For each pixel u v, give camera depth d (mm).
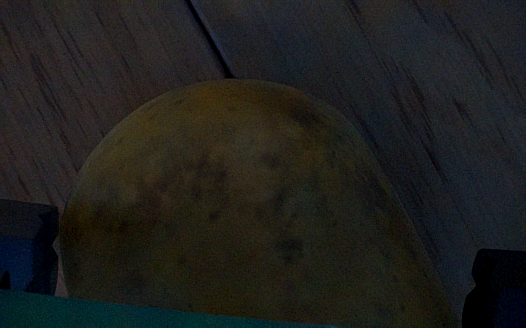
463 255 192
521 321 129
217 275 122
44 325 85
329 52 187
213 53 189
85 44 189
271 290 122
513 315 129
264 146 130
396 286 135
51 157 194
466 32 184
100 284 129
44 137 193
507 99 186
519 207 189
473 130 187
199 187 126
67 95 191
